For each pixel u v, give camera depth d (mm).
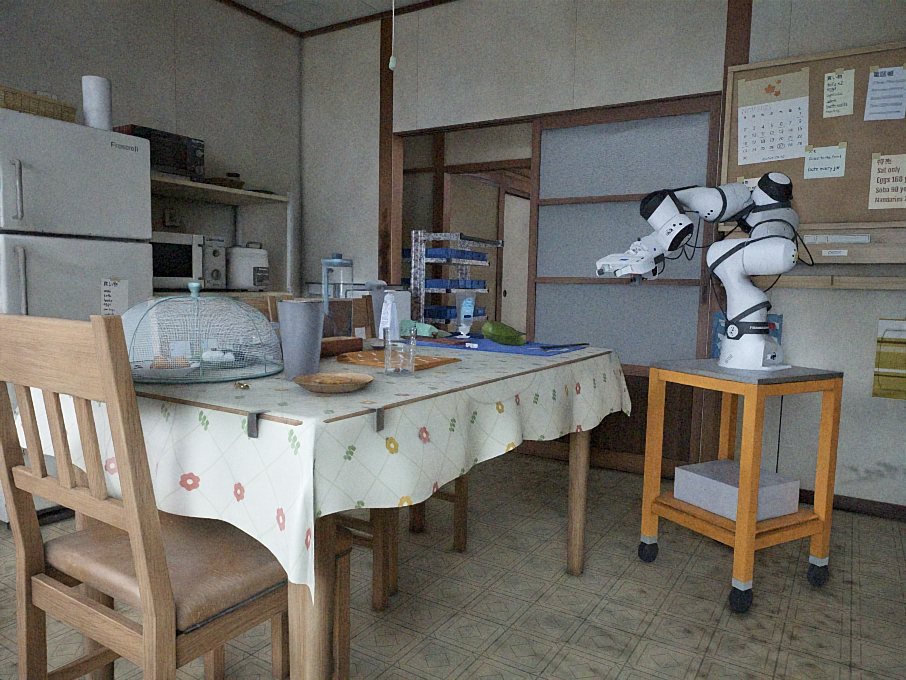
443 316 3931
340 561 1182
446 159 4913
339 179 3914
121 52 3047
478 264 4250
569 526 1984
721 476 1965
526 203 6210
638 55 2934
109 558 1052
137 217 2483
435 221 4991
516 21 3234
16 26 2668
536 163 3251
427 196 5028
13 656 1504
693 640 1637
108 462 1062
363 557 2085
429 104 3539
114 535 1146
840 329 2596
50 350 877
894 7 2428
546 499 2687
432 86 3520
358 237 3869
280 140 3911
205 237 3036
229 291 3291
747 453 1743
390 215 3732
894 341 2458
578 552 1976
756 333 1900
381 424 971
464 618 1720
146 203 2511
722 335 2778
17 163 2080
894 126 2444
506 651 1570
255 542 1129
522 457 3330
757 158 2697
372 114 3748
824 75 2551
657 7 2875
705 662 1542
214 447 963
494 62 3314
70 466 943
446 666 1503
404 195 5142
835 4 2525
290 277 3466
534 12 3181
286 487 870
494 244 4320
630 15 2939
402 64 3613
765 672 1507
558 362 1590
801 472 2707
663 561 2105
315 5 3572
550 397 1506
